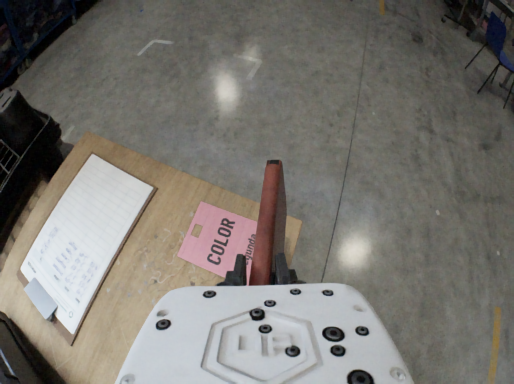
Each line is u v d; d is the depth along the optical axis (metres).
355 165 1.502
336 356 0.069
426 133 1.677
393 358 0.066
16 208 0.640
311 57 2.077
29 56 2.428
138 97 1.796
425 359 0.948
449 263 1.184
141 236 0.443
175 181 0.504
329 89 1.858
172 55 2.082
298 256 1.221
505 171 1.538
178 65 1.997
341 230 1.291
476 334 0.969
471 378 0.853
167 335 0.081
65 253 0.412
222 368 0.066
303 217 1.326
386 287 1.138
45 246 0.414
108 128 1.637
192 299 0.104
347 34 2.352
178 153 1.522
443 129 1.715
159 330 0.083
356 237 1.271
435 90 1.975
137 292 0.392
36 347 0.317
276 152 1.535
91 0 2.878
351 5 2.803
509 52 3.129
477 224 1.301
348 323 0.085
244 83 1.864
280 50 2.117
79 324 0.351
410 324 1.040
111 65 2.053
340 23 2.480
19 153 0.516
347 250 1.237
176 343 0.077
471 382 0.842
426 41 2.500
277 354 0.073
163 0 2.812
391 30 2.522
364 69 2.033
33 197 0.651
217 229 0.453
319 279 1.165
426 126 1.716
